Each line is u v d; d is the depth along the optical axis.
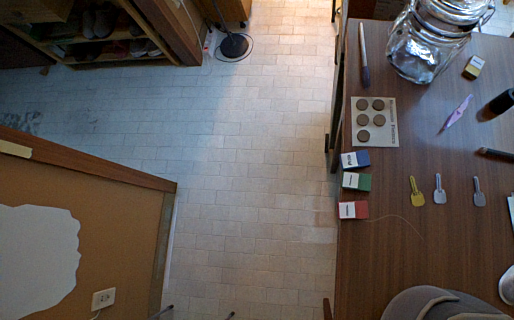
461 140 0.260
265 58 1.135
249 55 1.139
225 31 1.135
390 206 0.247
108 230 0.675
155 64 1.140
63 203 0.529
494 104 0.258
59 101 1.113
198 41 1.075
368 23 0.289
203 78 1.119
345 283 0.234
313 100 1.091
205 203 1.010
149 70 1.134
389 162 0.256
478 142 0.259
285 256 0.970
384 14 0.355
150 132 1.071
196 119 1.080
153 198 0.881
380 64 0.277
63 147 0.512
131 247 0.775
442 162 0.255
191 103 1.095
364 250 0.240
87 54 1.030
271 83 1.109
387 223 0.244
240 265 0.964
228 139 1.060
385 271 0.236
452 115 0.256
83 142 1.068
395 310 0.188
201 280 0.954
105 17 0.883
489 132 0.262
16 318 0.423
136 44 1.009
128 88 1.117
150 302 0.869
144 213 0.835
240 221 0.995
